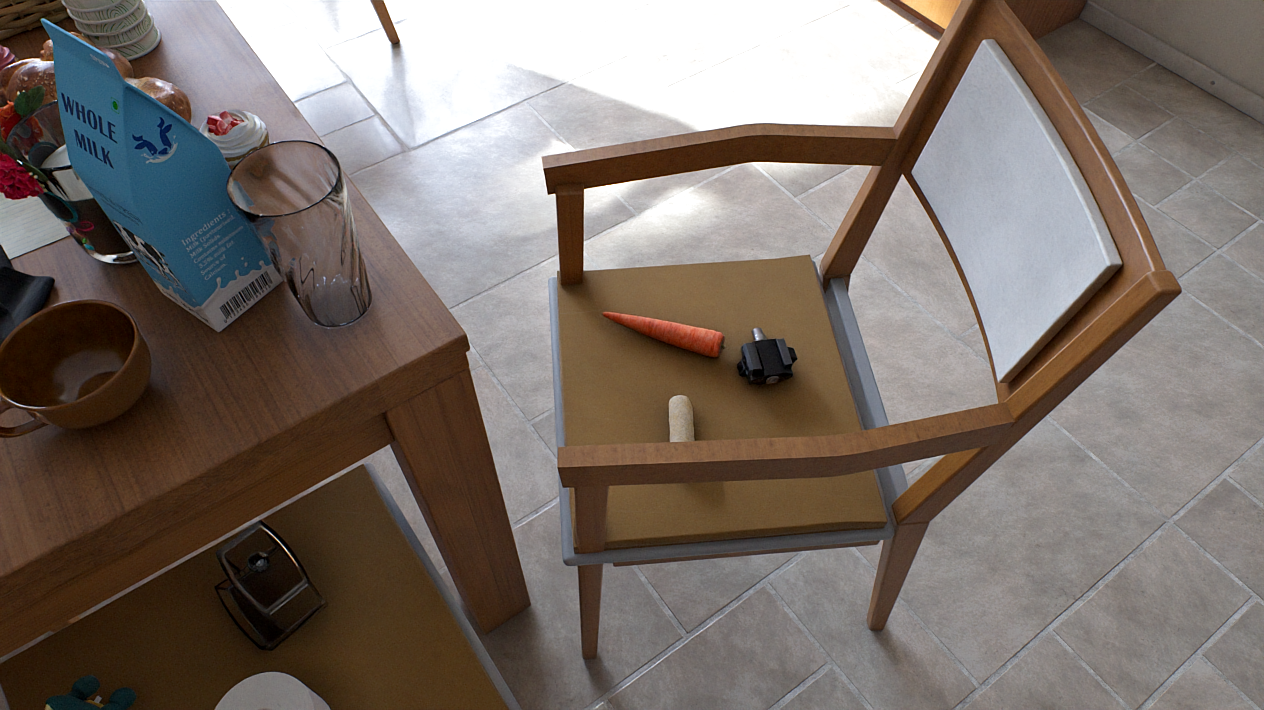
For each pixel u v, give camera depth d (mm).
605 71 2191
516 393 1620
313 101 2117
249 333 753
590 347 1112
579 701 1297
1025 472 1527
